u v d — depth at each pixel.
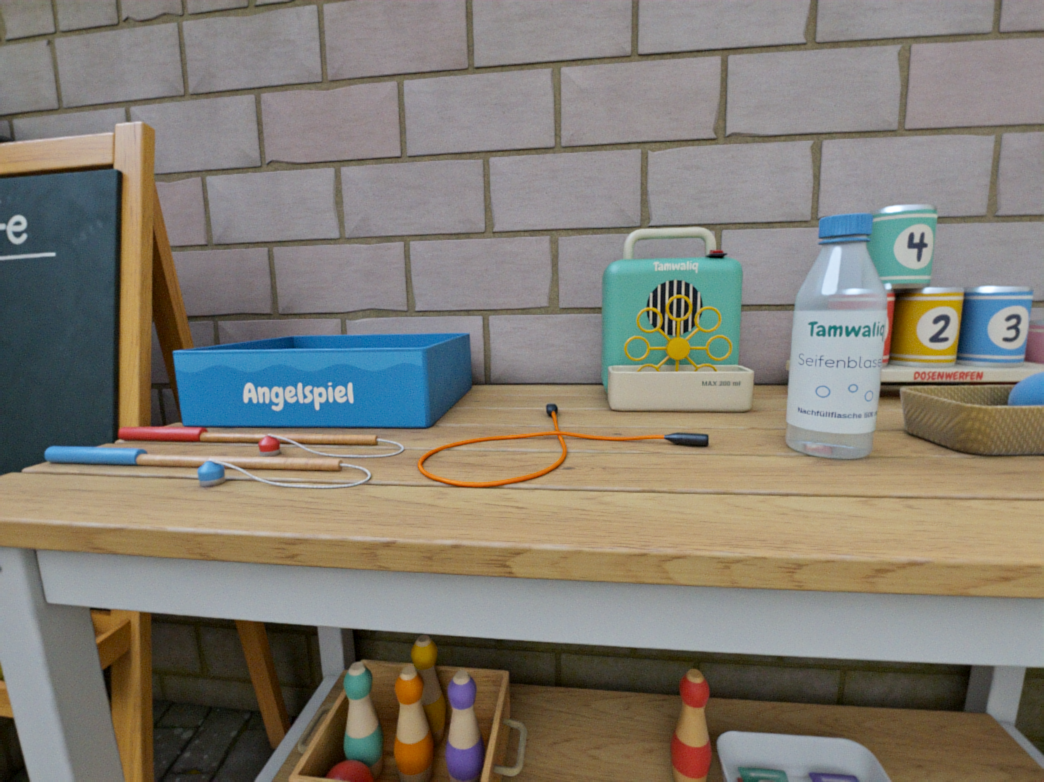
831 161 0.718
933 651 0.296
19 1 0.831
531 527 0.300
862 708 0.753
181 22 0.805
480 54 0.754
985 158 0.692
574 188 0.770
